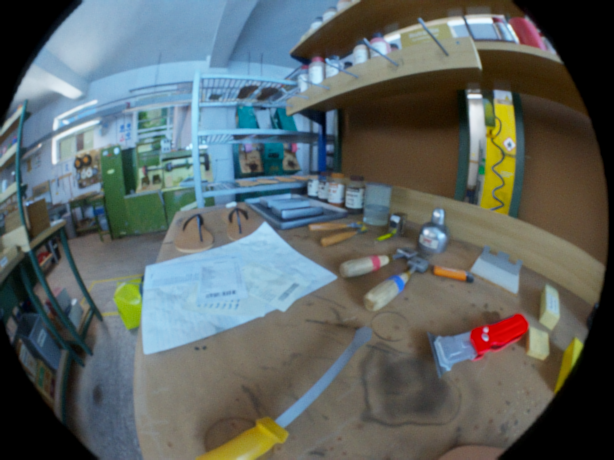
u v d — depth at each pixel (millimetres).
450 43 141
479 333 116
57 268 1213
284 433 70
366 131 724
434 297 215
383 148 671
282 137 1017
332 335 178
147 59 2138
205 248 364
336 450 62
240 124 2768
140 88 2575
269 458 55
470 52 121
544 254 165
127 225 2411
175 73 2864
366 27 372
